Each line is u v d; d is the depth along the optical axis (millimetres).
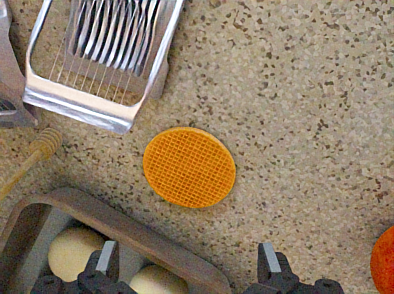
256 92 418
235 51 404
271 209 471
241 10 388
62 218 525
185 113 440
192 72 420
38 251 555
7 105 462
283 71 405
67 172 496
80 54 401
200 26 400
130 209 503
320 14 378
